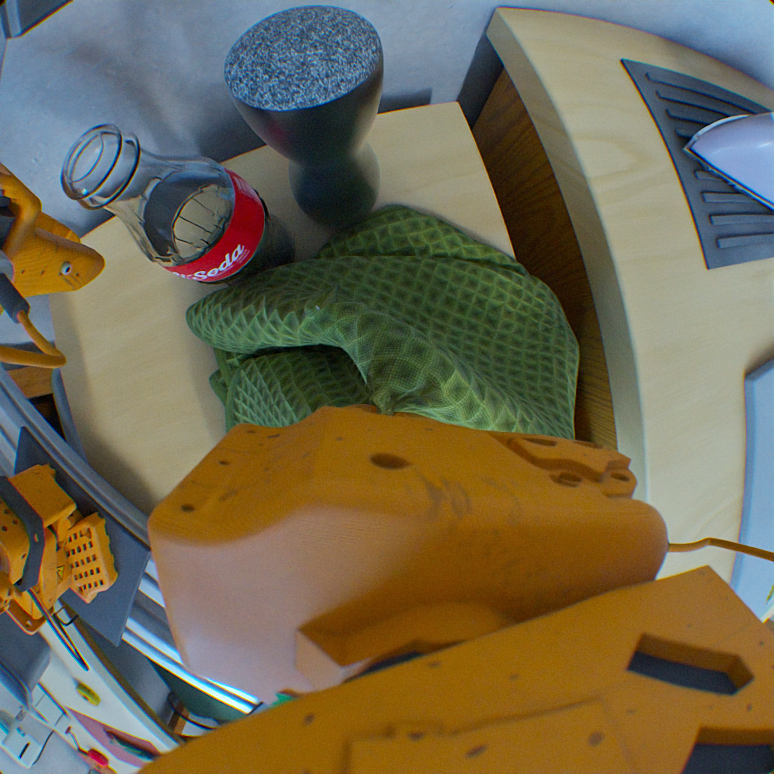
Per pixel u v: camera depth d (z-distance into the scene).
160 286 0.238
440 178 0.234
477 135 0.324
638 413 0.187
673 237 0.169
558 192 0.232
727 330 0.177
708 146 0.134
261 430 0.065
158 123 0.192
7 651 0.252
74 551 0.202
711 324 0.176
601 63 0.152
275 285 0.184
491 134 0.293
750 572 0.194
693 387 0.181
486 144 0.313
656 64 0.150
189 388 0.248
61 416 0.276
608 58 0.151
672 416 0.183
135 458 0.254
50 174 0.170
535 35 0.150
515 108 0.232
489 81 0.254
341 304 0.138
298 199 0.188
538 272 0.314
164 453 0.254
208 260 0.138
